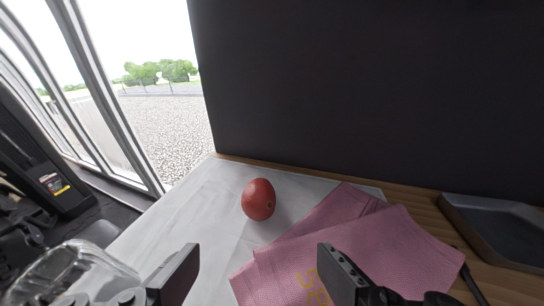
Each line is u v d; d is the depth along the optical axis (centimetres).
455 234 19.8
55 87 91.2
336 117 28.5
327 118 29.2
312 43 23.1
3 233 71.8
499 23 13.9
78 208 112.8
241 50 27.1
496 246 17.1
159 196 125.9
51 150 91.7
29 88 114.0
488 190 24.8
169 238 21.4
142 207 121.6
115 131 86.5
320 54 23.6
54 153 93.7
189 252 7.0
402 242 19.6
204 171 36.4
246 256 19.4
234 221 24.2
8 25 66.1
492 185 24.0
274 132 34.9
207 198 28.7
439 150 24.9
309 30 22.2
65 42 58.0
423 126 23.9
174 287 5.4
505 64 15.4
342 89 25.4
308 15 21.1
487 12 13.8
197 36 28.0
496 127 19.3
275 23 23.0
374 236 20.0
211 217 24.9
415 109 23.0
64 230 100.5
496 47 15.0
